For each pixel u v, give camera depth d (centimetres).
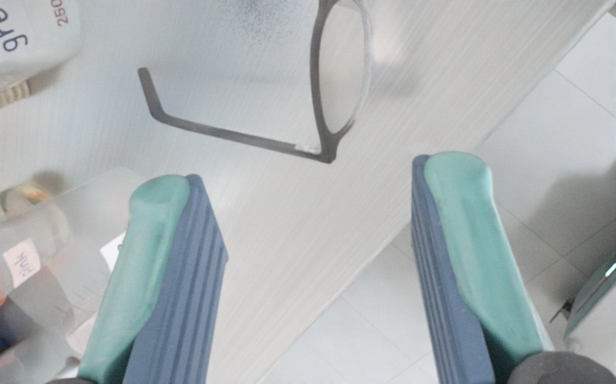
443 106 21.8
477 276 8.1
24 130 40.4
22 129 40.5
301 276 31.5
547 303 127.5
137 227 9.7
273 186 29.2
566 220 115.4
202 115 29.5
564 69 101.6
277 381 206.8
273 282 33.1
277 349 36.3
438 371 9.2
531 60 19.2
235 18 25.2
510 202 120.3
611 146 103.6
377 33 21.8
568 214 114.5
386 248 146.0
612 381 6.8
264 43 25.0
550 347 8.0
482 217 9.0
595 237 113.8
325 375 188.4
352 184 26.2
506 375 7.8
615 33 94.5
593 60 98.3
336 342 176.5
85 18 30.8
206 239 10.4
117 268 9.1
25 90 37.2
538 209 117.6
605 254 114.3
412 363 162.0
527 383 6.9
